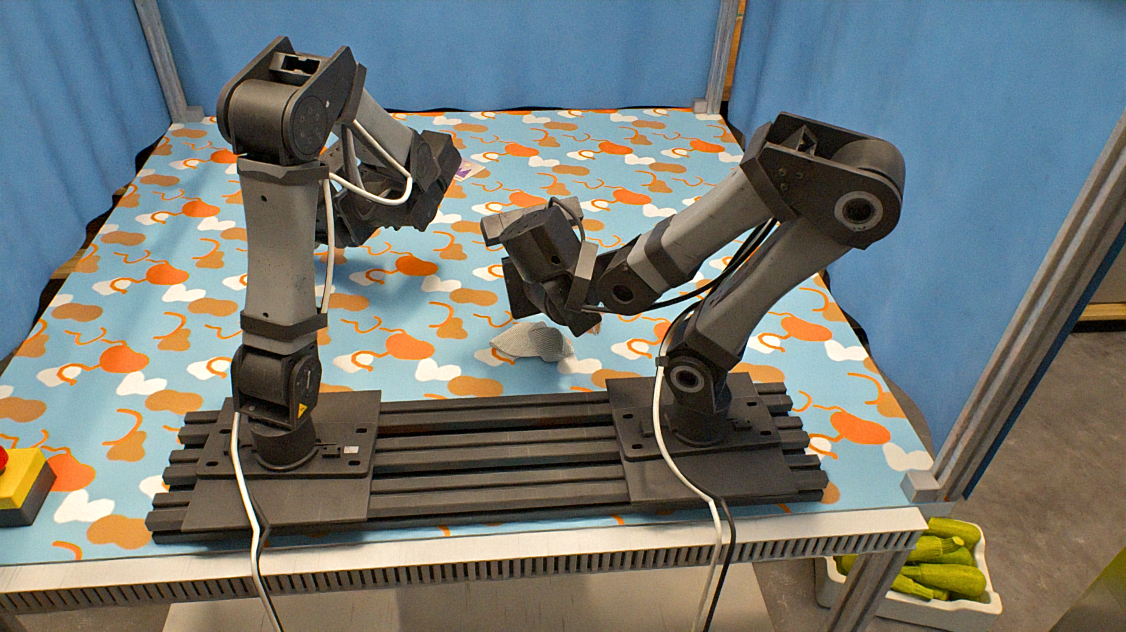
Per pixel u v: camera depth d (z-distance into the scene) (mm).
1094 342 2500
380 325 1095
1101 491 2017
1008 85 778
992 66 803
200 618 1440
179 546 804
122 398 969
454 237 1277
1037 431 2182
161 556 798
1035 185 763
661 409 902
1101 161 617
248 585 795
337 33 1543
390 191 982
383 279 1181
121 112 1417
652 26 1600
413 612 1461
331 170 979
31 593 774
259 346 751
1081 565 1839
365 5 1523
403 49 1576
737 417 895
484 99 1654
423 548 813
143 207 1327
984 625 1650
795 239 662
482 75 1619
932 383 959
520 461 866
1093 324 2555
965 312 886
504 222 894
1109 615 1460
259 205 705
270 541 812
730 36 1581
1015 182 789
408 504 806
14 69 1069
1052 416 2230
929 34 905
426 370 1024
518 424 914
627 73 1653
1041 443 2146
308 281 748
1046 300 684
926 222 932
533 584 1514
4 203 1050
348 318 1105
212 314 1104
